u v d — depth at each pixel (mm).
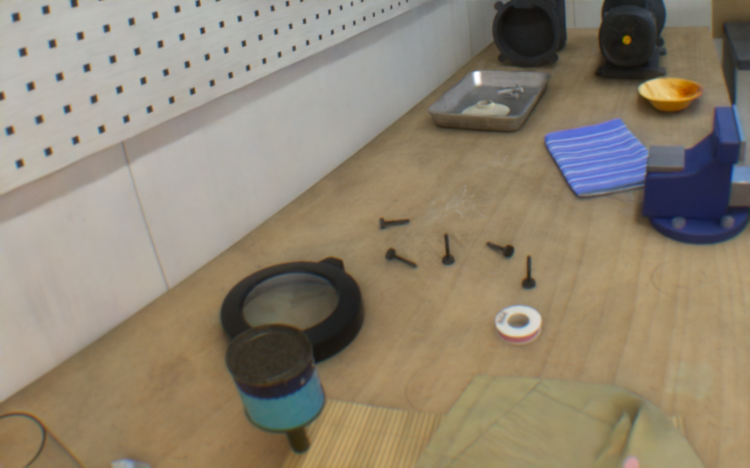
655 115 1036
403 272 668
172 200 683
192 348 533
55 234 521
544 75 1301
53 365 482
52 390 440
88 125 556
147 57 638
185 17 696
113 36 595
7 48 473
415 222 793
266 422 343
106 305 565
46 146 505
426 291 622
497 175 908
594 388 415
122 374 480
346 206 865
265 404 338
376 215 827
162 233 661
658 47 1426
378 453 378
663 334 465
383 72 1200
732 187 615
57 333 497
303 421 350
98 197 580
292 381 343
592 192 779
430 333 543
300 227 809
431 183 913
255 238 783
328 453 380
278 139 887
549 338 503
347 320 542
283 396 339
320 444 391
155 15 652
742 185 608
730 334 434
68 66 538
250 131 830
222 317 554
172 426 411
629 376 422
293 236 783
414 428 404
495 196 838
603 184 793
